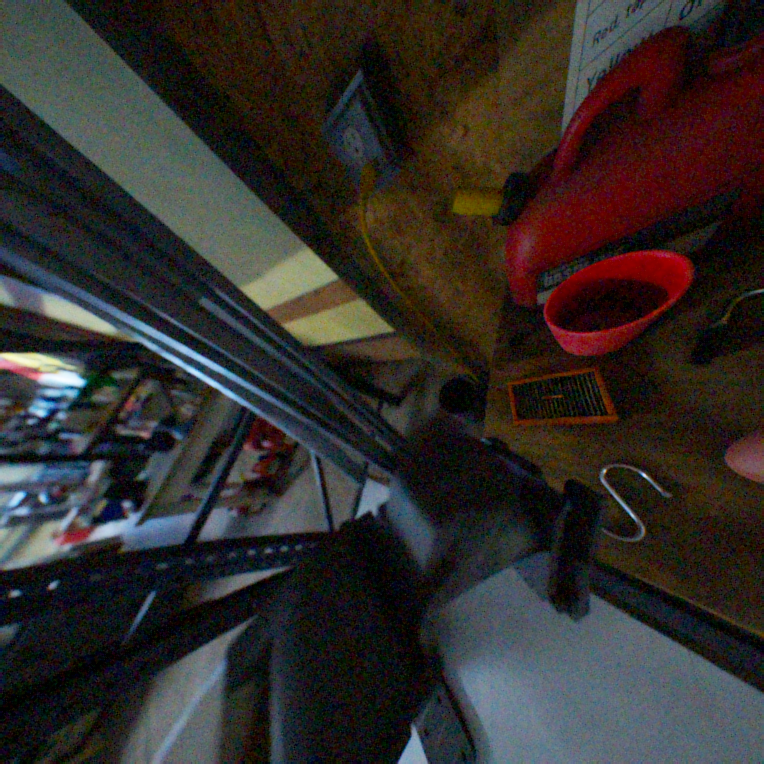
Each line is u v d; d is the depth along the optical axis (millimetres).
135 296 407
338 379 850
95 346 695
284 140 502
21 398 5465
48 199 557
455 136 430
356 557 143
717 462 285
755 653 613
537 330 424
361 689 107
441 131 429
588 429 341
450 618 414
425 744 392
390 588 148
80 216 521
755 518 268
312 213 628
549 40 334
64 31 640
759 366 294
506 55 344
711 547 273
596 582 728
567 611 194
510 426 396
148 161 830
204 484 2200
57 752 2416
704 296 332
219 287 584
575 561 181
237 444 909
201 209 927
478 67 375
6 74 766
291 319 1578
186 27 433
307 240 713
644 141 274
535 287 379
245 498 2027
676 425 305
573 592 189
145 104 695
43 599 684
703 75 267
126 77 663
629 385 335
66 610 694
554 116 377
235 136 537
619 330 285
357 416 1007
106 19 473
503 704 360
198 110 524
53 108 796
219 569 807
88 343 688
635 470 305
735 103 250
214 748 115
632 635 315
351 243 664
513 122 385
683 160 267
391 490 125
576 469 335
